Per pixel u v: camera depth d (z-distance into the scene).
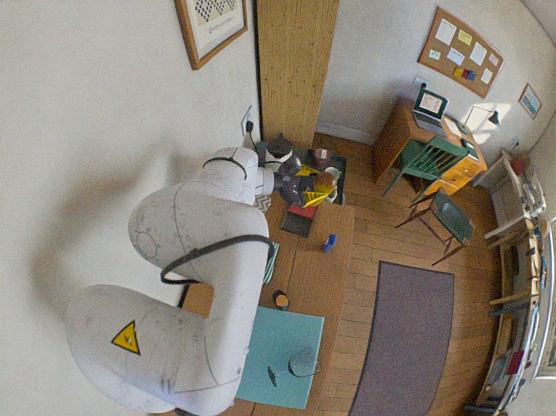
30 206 0.136
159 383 0.088
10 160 0.089
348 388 1.078
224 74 0.573
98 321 0.102
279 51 0.714
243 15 0.508
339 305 0.609
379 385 1.055
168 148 0.427
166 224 0.148
